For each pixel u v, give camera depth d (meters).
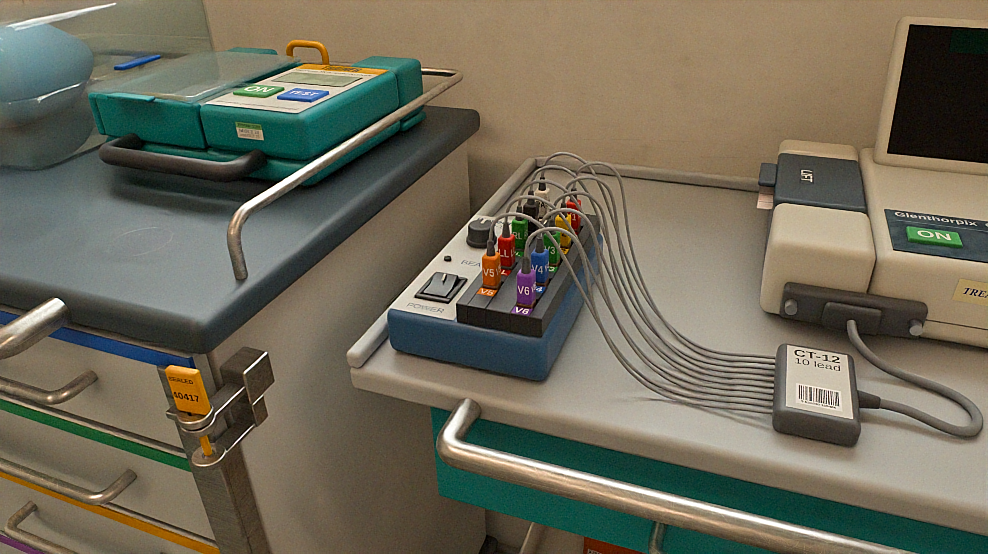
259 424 0.535
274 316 0.572
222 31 1.010
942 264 0.495
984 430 0.446
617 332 0.554
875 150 0.658
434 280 0.544
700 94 0.812
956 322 0.507
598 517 0.517
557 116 0.889
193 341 0.471
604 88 0.850
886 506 0.412
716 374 0.498
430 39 0.900
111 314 0.491
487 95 0.909
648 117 0.847
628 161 0.883
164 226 0.597
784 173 0.642
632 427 0.460
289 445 0.621
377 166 0.705
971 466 0.419
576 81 0.858
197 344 0.472
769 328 0.553
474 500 0.559
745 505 0.461
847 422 0.430
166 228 0.594
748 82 0.787
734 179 0.784
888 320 0.511
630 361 0.521
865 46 0.727
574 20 0.824
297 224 0.593
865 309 0.508
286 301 0.584
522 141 0.923
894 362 0.510
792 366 0.479
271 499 0.607
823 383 0.463
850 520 0.437
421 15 0.889
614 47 0.822
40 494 0.695
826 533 0.384
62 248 0.567
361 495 0.770
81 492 0.577
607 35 0.818
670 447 0.450
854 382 0.465
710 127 0.826
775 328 0.553
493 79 0.896
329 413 0.678
